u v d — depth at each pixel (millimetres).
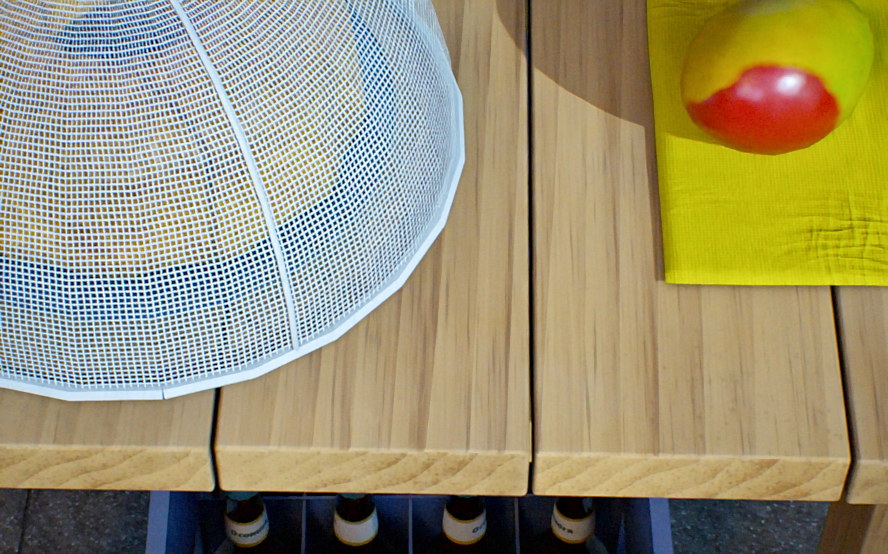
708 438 922
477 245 986
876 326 960
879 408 932
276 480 934
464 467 924
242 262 959
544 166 1018
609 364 946
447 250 984
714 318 963
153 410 927
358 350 948
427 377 939
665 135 1027
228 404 929
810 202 1002
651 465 921
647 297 970
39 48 867
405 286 971
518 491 938
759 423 927
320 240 964
